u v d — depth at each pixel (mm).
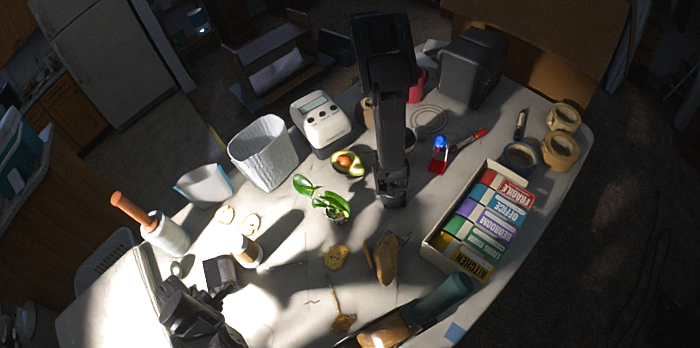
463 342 1108
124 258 690
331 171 801
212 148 2001
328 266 646
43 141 972
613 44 541
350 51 2210
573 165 693
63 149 1130
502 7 757
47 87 1619
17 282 922
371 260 645
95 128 2225
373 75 405
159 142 2162
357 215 715
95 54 1752
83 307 606
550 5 639
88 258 1291
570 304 1084
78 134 2111
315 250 677
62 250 1155
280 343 562
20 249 907
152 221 621
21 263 930
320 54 2229
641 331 865
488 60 720
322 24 2840
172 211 1731
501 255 540
